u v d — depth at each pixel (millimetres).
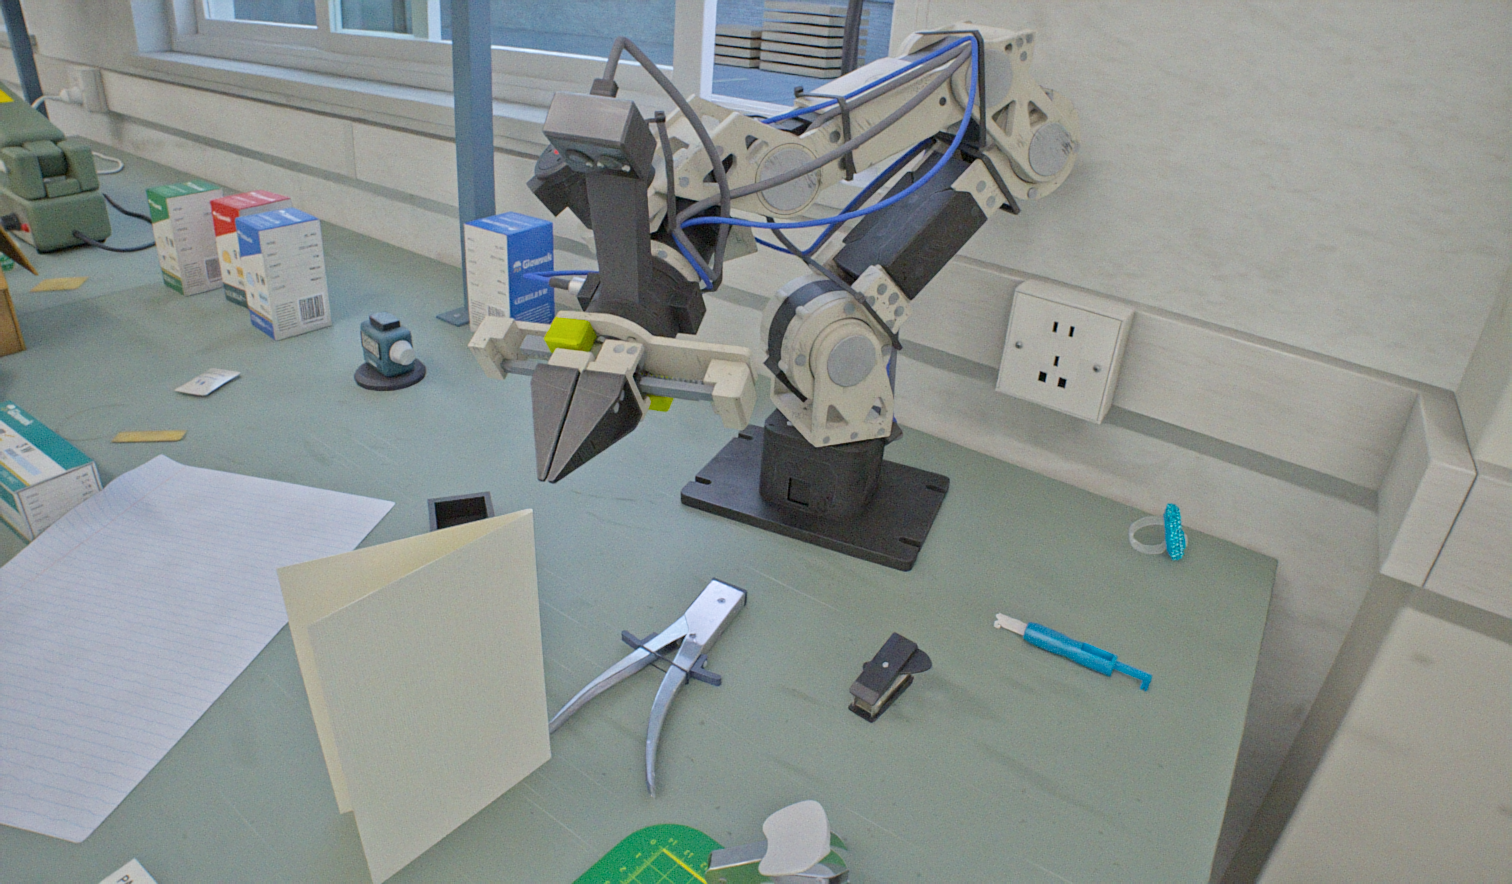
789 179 490
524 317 891
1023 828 413
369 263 1097
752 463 698
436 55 1144
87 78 1591
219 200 902
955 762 449
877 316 582
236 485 622
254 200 908
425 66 1151
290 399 752
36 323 860
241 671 460
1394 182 536
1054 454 745
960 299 722
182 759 403
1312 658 665
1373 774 548
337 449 683
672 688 472
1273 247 593
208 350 831
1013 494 701
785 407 645
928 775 441
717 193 498
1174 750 462
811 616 550
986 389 763
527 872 372
